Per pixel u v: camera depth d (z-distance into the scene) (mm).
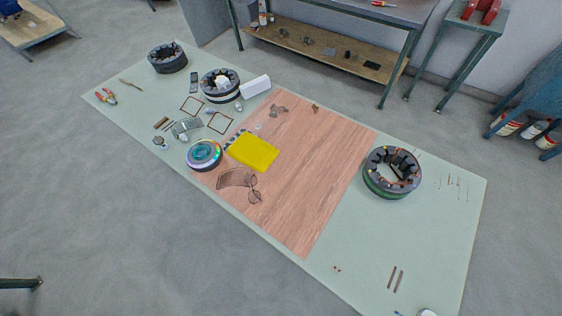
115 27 3278
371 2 1609
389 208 759
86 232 1607
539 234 1502
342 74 2509
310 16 2663
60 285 1423
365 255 680
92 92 1149
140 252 1519
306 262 675
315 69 2575
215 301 1349
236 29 2600
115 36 3134
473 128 2022
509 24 1711
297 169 853
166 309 1334
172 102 1088
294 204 775
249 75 1186
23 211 1712
